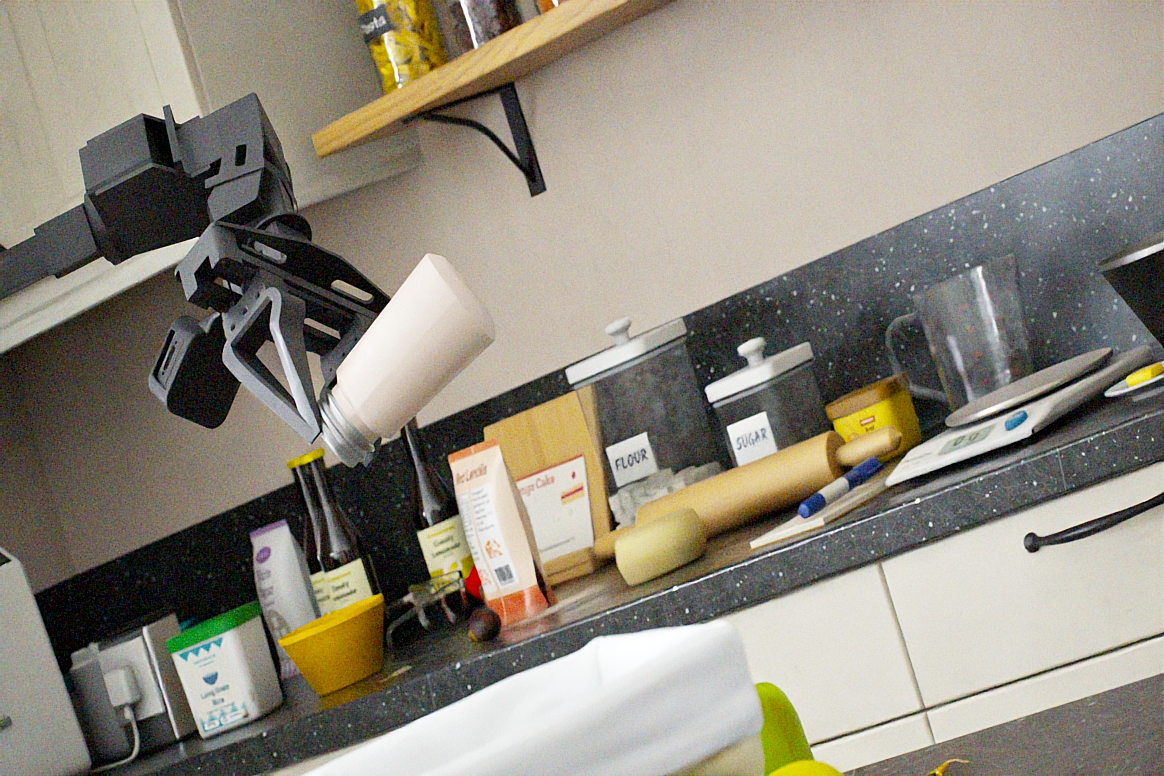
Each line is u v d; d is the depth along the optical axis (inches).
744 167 149.37
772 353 149.76
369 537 166.32
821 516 123.73
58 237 76.79
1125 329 138.88
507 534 139.01
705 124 150.15
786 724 64.08
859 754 123.26
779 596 124.10
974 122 141.90
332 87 155.89
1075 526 114.17
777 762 63.67
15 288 77.48
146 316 173.32
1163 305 127.57
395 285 162.82
